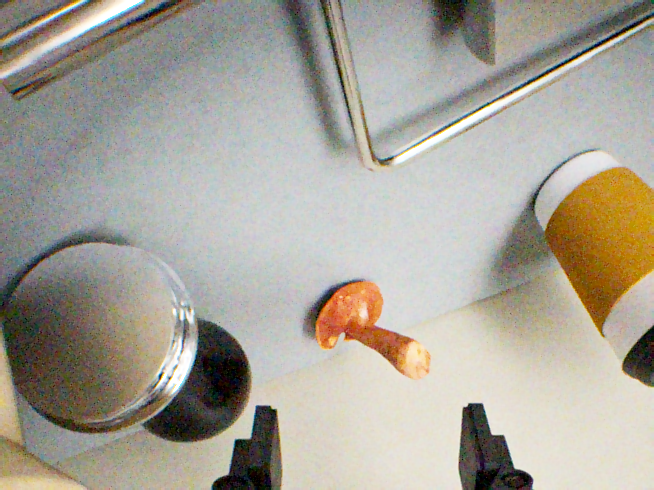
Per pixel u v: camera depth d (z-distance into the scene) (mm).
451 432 406
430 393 414
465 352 429
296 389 403
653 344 333
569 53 300
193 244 285
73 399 243
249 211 285
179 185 258
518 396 422
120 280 245
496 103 279
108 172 240
